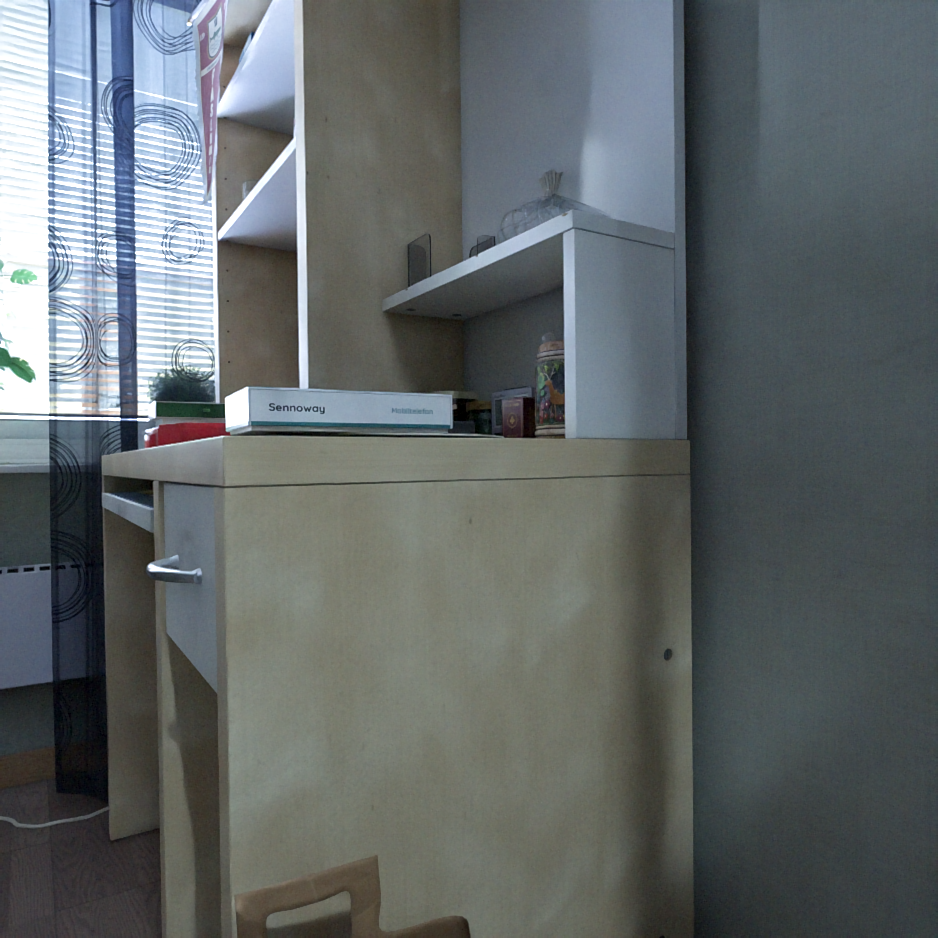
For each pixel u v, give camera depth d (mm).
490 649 649
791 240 713
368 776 586
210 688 824
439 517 620
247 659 533
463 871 635
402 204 1093
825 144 681
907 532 623
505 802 659
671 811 776
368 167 1063
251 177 1523
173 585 749
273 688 544
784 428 723
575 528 702
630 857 744
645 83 806
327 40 1028
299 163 1030
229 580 526
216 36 1374
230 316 1502
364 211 1060
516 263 823
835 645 681
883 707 644
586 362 709
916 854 622
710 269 798
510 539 660
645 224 810
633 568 744
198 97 1408
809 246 696
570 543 698
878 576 645
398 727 600
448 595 625
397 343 1090
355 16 1051
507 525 658
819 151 686
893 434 632
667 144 780
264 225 1394
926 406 608
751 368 755
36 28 1731
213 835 827
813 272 693
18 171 1712
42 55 1737
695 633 825
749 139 752
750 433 757
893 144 627
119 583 1393
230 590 526
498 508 653
